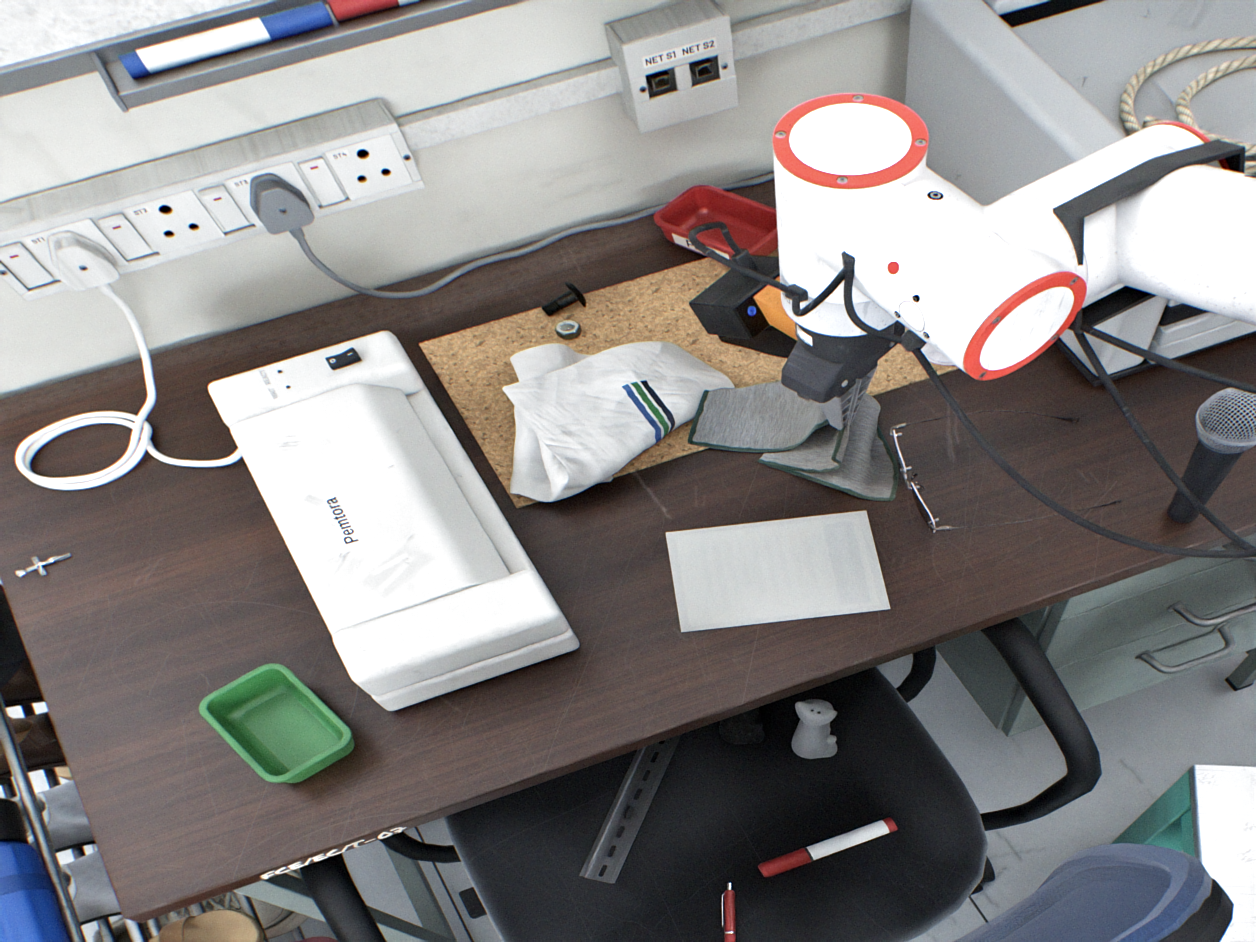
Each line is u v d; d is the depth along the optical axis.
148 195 0.857
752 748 1.178
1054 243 0.606
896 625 0.885
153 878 0.824
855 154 0.616
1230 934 0.882
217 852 0.830
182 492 0.963
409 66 0.877
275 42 0.781
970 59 0.873
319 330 1.031
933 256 0.604
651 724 0.859
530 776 0.846
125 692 0.887
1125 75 0.878
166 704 0.882
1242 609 1.149
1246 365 0.975
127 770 0.860
